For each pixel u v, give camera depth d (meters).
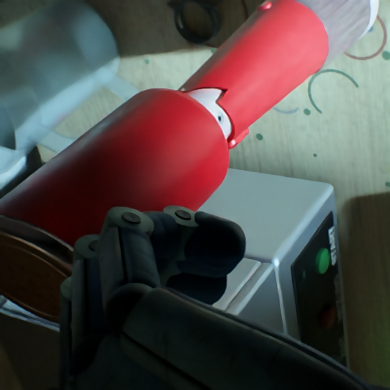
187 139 0.344
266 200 0.592
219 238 0.200
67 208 0.296
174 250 0.197
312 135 0.600
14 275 0.309
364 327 0.683
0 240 0.289
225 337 0.151
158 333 0.153
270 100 0.415
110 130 0.336
